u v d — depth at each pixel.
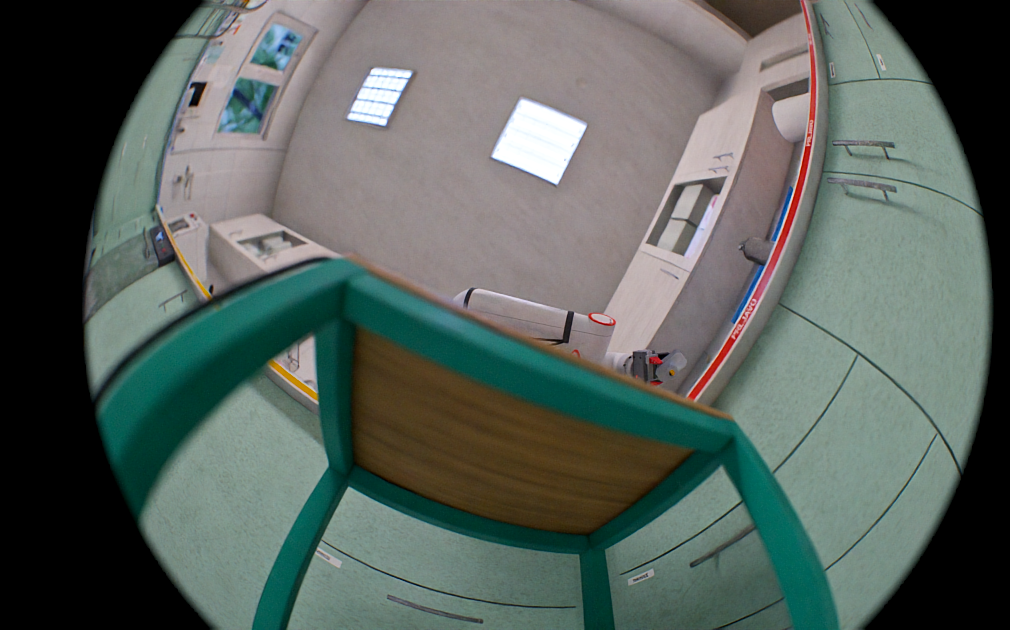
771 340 0.319
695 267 0.963
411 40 1.425
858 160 0.137
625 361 0.688
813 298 0.252
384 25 1.276
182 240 0.424
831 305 0.215
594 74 1.637
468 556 0.339
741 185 0.824
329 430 0.222
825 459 0.144
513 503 0.301
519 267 2.266
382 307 0.167
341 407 0.216
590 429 0.245
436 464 0.273
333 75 1.457
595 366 0.225
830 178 0.197
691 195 1.227
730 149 0.863
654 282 1.238
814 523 0.103
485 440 0.253
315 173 1.884
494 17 1.379
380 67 1.462
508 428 0.245
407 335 0.175
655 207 2.055
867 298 0.147
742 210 0.863
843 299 0.193
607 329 0.679
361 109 1.631
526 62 1.605
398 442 0.262
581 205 2.073
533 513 0.312
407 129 1.812
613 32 1.430
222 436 0.204
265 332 0.089
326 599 0.118
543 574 0.348
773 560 0.082
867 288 0.148
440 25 1.379
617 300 1.598
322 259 0.189
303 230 2.098
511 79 1.672
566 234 2.161
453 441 0.255
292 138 1.682
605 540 0.302
